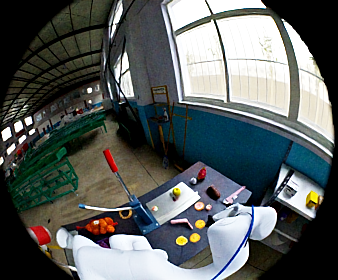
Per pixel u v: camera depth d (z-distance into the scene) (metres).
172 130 2.391
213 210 0.663
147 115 2.730
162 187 0.964
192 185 0.928
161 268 0.074
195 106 1.561
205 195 0.804
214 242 0.109
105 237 0.505
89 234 0.490
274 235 0.386
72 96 19.946
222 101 1.277
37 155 2.562
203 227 0.560
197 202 0.752
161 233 0.570
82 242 0.115
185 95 1.815
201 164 1.146
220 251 0.092
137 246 0.294
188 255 0.386
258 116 0.877
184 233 0.548
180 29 1.108
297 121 0.469
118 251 0.099
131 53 2.018
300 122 0.433
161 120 2.269
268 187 0.832
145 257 0.090
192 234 0.527
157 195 0.890
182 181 0.992
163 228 0.606
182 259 0.365
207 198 0.774
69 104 19.178
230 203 0.655
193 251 0.408
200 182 0.939
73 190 1.692
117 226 0.617
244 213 0.147
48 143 3.133
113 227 0.577
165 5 0.872
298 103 0.393
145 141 3.405
